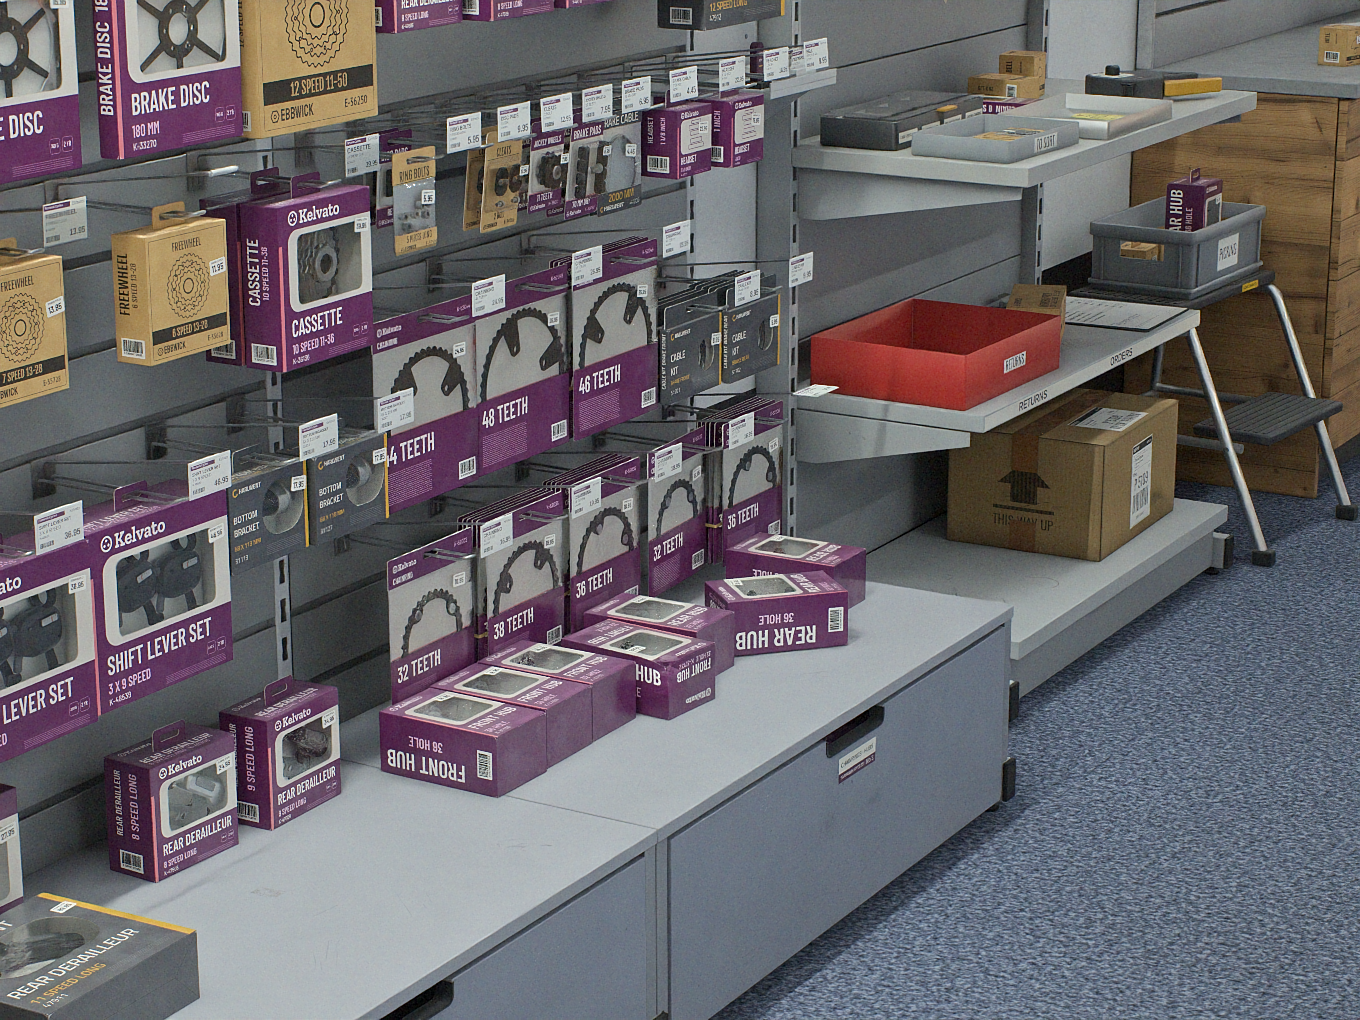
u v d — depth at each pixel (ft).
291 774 11.438
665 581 13.671
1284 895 13.215
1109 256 18.443
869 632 13.513
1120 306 17.657
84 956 9.481
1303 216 19.221
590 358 12.805
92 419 10.736
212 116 10.182
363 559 12.328
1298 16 21.949
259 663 11.806
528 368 12.413
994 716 13.882
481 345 12.080
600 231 12.863
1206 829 13.980
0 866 10.076
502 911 10.438
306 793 11.339
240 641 11.679
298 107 10.604
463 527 12.325
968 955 12.594
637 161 12.938
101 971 9.370
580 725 11.989
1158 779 14.620
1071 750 15.020
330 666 12.230
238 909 10.458
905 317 16.435
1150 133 15.830
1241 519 19.182
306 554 11.978
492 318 12.123
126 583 10.258
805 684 12.810
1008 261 17.966
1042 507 16.727
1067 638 16.064
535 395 12.467
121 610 10.286
